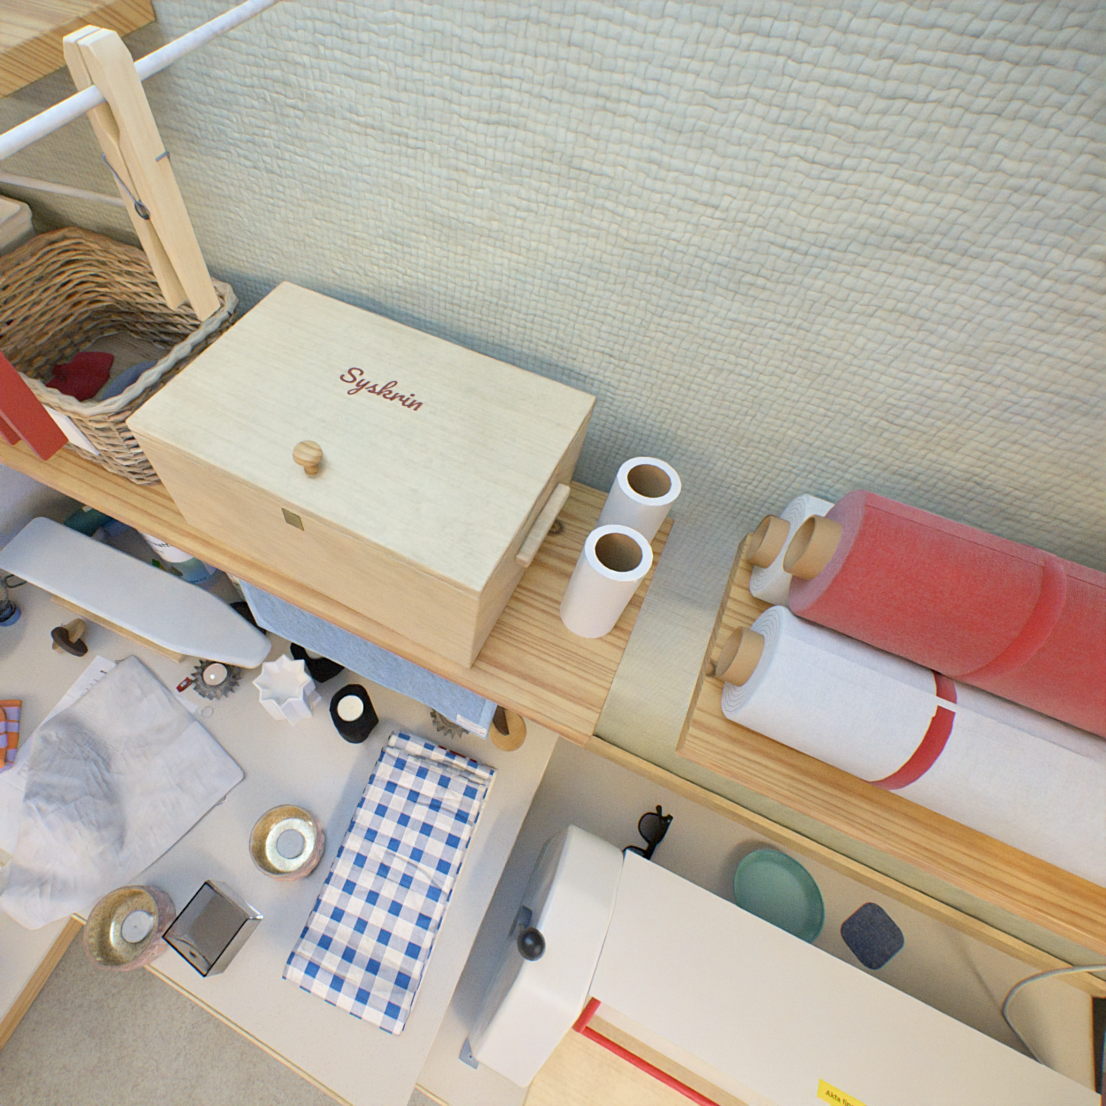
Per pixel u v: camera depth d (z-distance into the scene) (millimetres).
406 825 862
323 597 529
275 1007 783
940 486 433
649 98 334
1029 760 357
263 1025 773
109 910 818
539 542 446
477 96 374
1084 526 408
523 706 480
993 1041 726
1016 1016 946
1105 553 415
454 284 489
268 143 467
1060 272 312
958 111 284
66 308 647
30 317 683
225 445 439
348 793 919
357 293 545
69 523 1076
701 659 755
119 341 690
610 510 495
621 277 421
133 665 1013
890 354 380
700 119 331
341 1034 769
